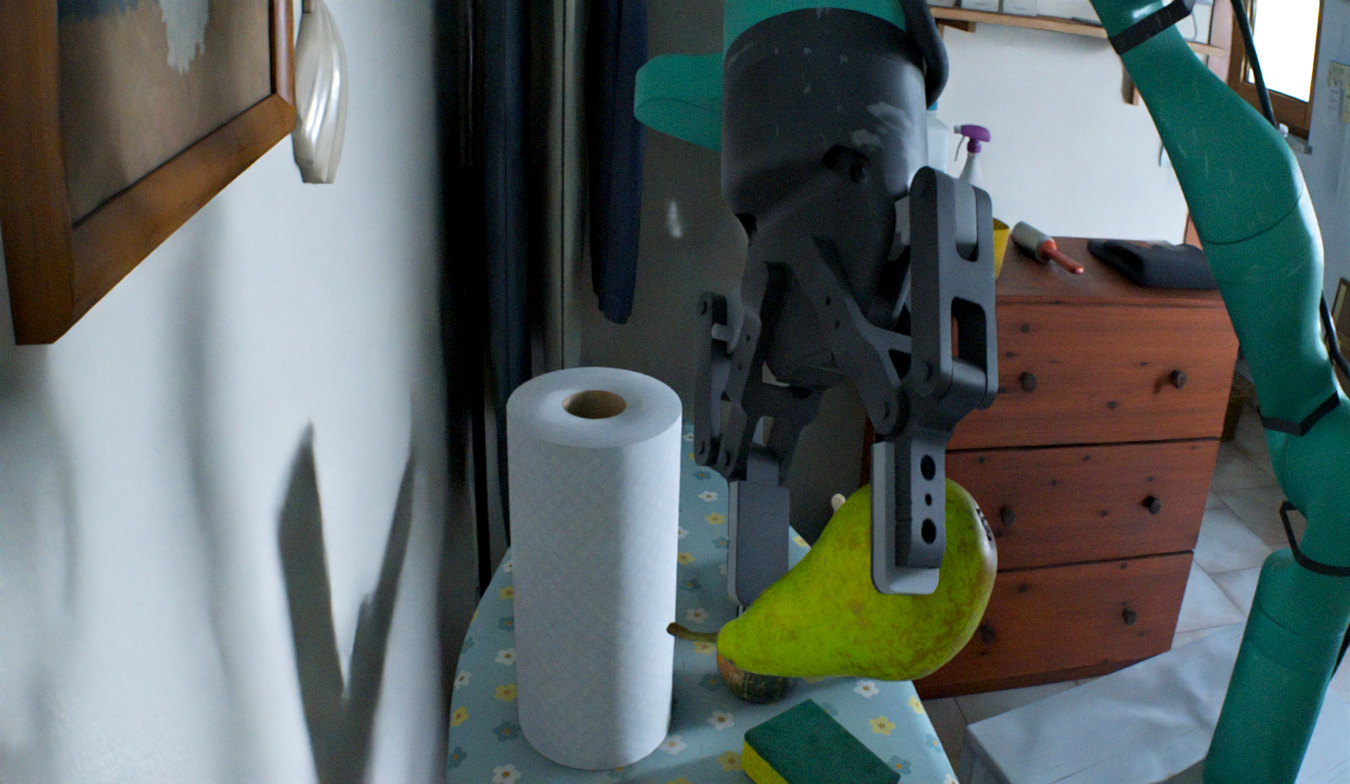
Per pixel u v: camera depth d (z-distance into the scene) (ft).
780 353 1.135
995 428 6.510
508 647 2.820
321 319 2.446
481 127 6.802
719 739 2.537
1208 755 2.742
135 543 1.215
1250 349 2.316
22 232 0.856
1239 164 2.027
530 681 2.402
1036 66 7.237
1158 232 7.844
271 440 1.951
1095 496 6.826
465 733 2.506
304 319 2.259
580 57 5.330
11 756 0.830
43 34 0.815
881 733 2.573
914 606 0.989
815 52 1.065
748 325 1.164
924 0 1.083
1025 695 7.439
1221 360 6.640
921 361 0.917
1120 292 6.472
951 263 0.928
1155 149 7.600
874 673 1.038
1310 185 11.168
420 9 4.401
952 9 6.289
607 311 5.515
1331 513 2.254
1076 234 7.737
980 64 7.173
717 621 2.981
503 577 3.131
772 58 1.085
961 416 0.948
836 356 1.011
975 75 7.196
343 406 2.726
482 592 6.825
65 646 0.981
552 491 2.182
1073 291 6.412
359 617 2.871
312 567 2.287
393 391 3.698
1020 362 6.380
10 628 0.855
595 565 2.225
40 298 0.880
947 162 7.386
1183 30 7.301
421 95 4.535
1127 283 6.668
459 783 2.351
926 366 0.910
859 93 1.055
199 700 1.434
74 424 1.035
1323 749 2.822
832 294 1.031
